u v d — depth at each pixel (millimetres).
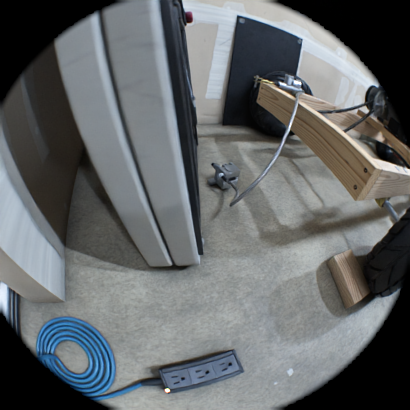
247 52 659
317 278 402
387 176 268
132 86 138
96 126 158
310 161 793
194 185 254
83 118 150
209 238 467
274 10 484
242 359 276
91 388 189
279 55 686
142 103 151
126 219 258
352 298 320
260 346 295
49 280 274
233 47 635
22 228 221
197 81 740
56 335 246
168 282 382
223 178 541
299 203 584
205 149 740
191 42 590
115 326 301
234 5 464
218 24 539
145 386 223
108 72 126
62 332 255
